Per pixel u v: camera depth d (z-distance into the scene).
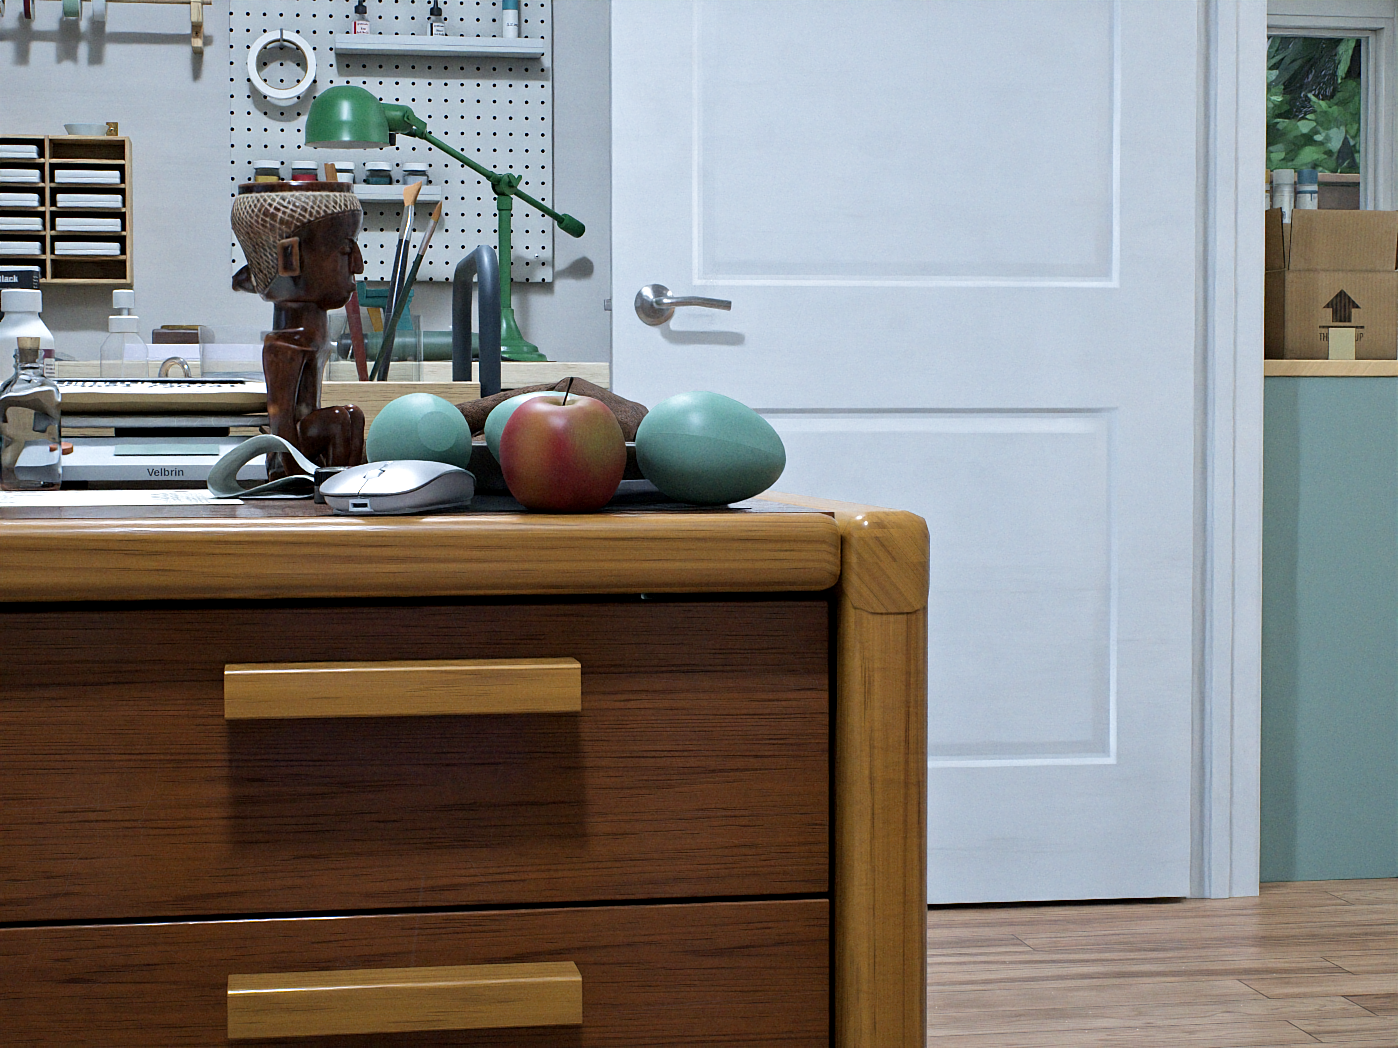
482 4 3.888
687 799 1.245
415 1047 1.227
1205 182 3.984
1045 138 3.903
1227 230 3.983
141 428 1.769
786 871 1.255
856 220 3.867
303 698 1.176
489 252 2.011
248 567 1.177
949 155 3.883
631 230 3.817
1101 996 3.356
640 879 1.243
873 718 1.229
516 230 3.913
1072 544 3.938
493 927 1.231
